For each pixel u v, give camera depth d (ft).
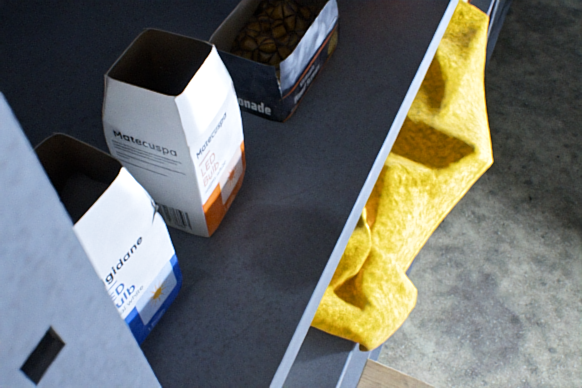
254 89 1.452
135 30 1.745
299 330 1.202
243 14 1.576
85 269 0.369
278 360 1.142
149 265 1.063
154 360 1.148
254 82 1.434
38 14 1.803
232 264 1.270
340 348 2.523
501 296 6.070
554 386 5.516
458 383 5.556
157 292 1.134
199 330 1.183
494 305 6.013
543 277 6.185
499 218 6.634
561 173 6.985
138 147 1.124
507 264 6.287
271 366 1.135
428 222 3.075
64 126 1.523
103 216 0.903
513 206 6.725
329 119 1.513
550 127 7.417
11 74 1.646
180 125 1.046
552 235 6.485
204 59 1.153
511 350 5.731
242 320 1.193
